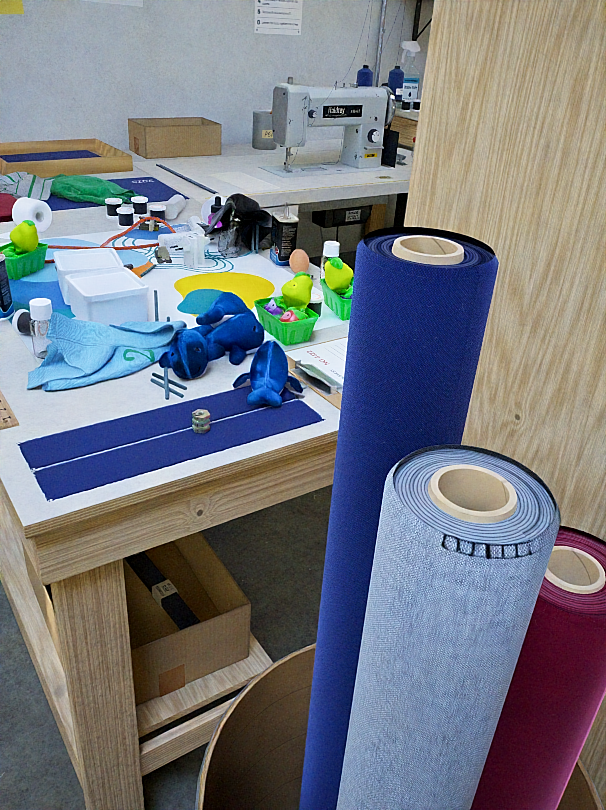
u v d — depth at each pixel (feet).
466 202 2.502
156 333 3.917
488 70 2.293
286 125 7.730
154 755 3.856
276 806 3.195
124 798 3.826
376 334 1.572
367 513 1.797
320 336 4.188
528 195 2.275
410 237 1.639
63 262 4.376
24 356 3.722
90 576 2.981
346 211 8.919
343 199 8.402
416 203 2.714
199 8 8.400
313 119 7.858
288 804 3.253
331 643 2.097
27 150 7.873
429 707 1.358
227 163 8.299
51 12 7.570
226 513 3.178
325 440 3.273
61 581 2.907
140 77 8.380
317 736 2.335
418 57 10.445
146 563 4.833
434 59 2.473
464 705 1.347
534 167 2.232
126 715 3.522
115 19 7.948
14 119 7.837
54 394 3.400
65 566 2.804
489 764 1.944
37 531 2.611
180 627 4.412
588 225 2.120
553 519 1.229
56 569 2.786
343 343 4.091
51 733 4.568
